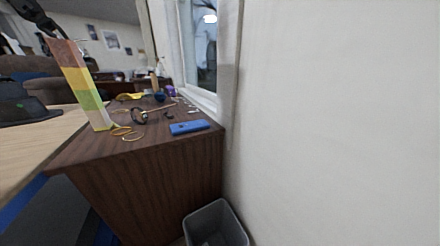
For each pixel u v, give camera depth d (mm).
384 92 136
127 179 353
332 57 167
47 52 3639
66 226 451
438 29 104
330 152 192
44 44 3558
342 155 180
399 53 123
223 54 365
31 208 505
